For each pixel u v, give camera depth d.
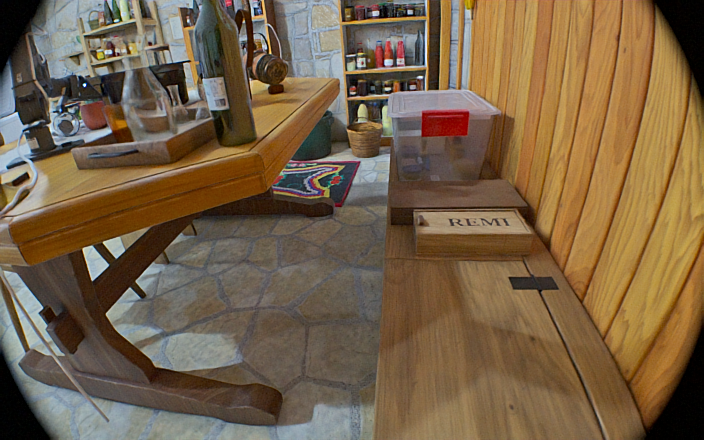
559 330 0.537
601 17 0.488
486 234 0.713
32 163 0.643
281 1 2.750
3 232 0.368
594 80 0.535
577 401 0.417
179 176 0.474
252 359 1.061
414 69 2.678
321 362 1.036
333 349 1.078
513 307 0.593
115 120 1.025
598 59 0.516
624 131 0.461
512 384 0.457
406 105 1.125
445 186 0.958
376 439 0.408
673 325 0.346
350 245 1.620
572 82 0.613
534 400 0.430
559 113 0.678
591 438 0.366
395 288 0.668
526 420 0.406
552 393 0.435
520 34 0.877
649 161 0.407
